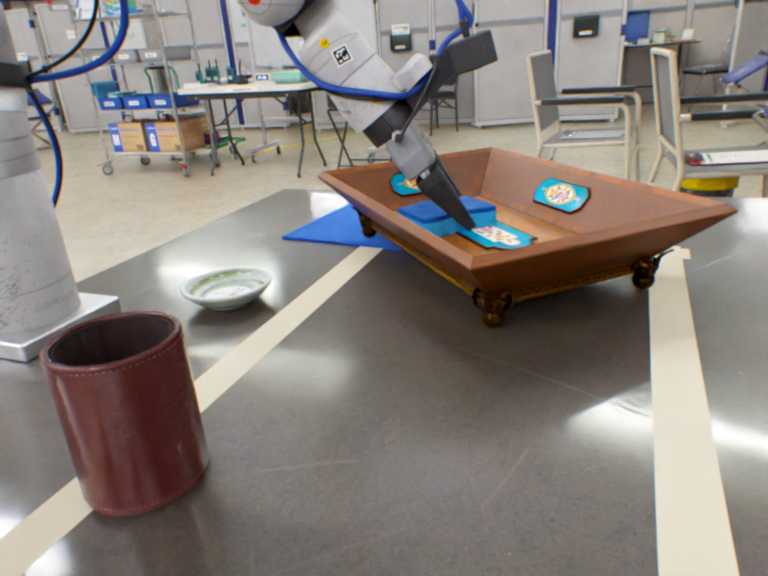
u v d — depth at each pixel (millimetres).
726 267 650
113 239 3660
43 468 407
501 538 322
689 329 525
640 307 573
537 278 540
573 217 696
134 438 339
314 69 656
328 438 414
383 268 720
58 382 327
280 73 4747
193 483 374
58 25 8647
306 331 574
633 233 518
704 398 429
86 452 341
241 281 682
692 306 567
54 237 585
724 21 7206
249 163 5865
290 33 691
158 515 357
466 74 7102
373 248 793
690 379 453
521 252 483
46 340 569
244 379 497
